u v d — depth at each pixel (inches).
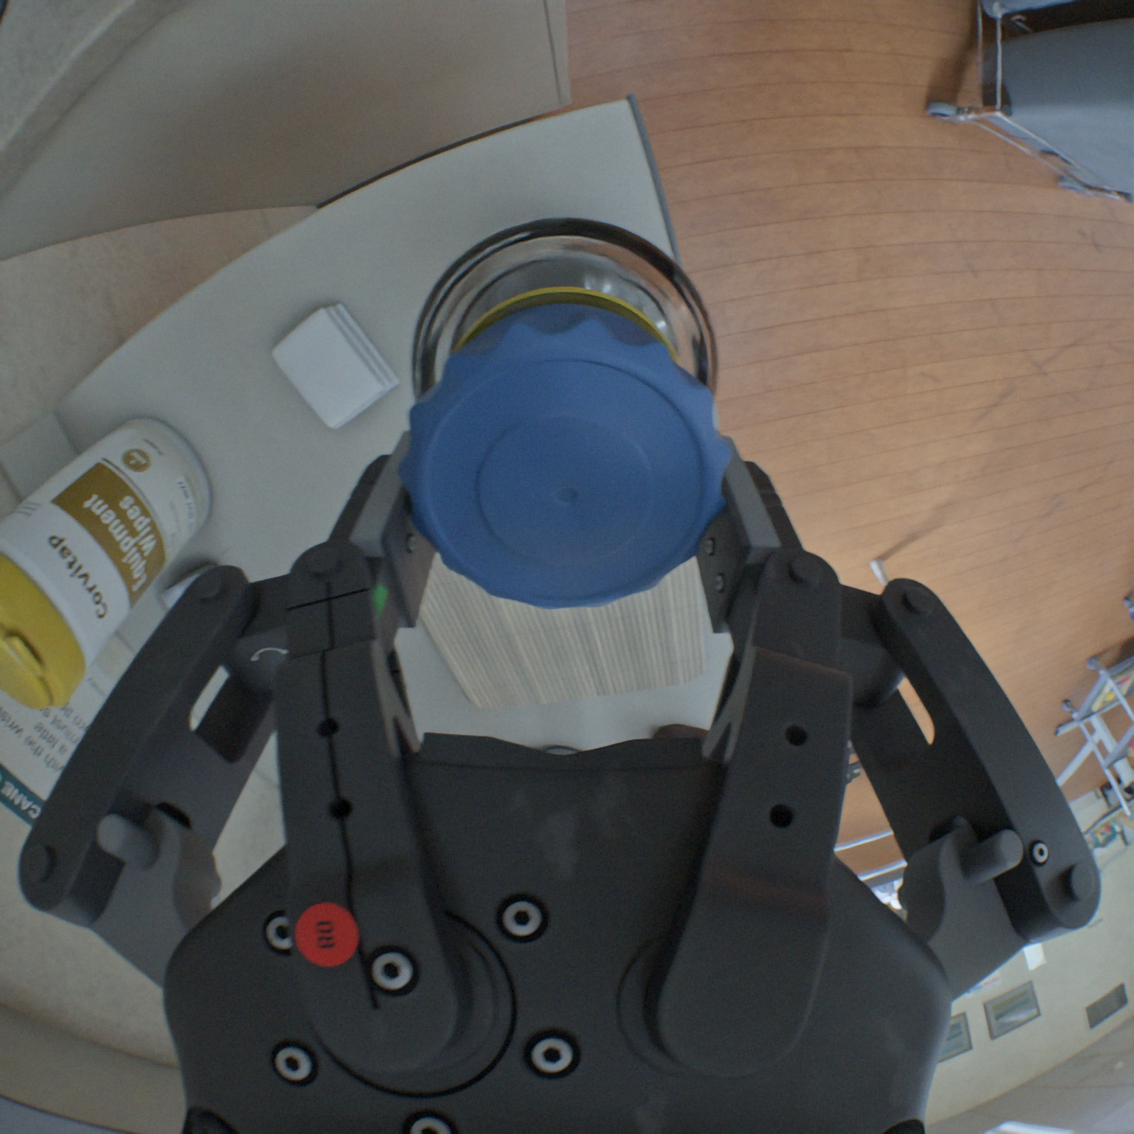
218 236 19.96
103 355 13.43
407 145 24.41
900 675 2.69
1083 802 126.72
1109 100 9.23
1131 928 80.57
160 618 14.71
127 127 7.27
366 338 10.34
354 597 2.59
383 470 3.54
